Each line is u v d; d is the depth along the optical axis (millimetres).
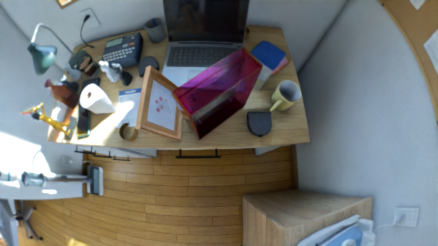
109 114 553
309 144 975
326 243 314
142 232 1005
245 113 564
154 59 601
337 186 652
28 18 324
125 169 1151
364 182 468
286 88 553
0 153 280
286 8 590
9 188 293
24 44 416
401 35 240
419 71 200
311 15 601
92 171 1075
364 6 371
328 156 763
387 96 369
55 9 390
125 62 578
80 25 553
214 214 1076
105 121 544
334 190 670
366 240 241
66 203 1003
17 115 442
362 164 499
